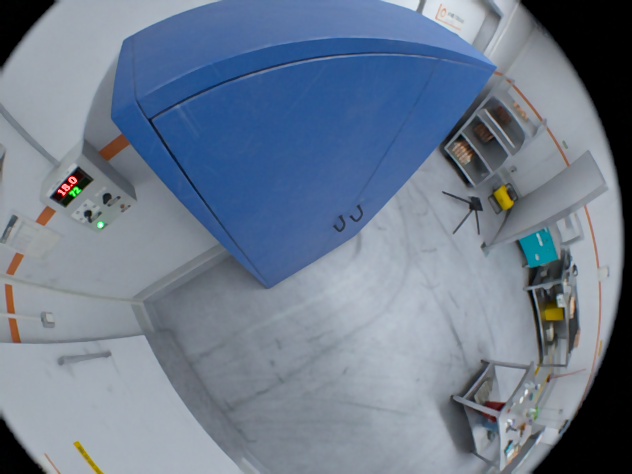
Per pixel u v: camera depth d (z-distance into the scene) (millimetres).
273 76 157
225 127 187
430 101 327
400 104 297
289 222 563
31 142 191
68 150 337
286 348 1697
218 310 1771
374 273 1883
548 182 1225
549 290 1401
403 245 1961
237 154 234
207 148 199
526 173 1639
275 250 746
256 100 175
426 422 1415
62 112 238
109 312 1115
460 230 2027
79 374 506
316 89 196
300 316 1775
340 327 1751
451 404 1454
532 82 700
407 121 372
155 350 1273
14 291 347
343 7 191
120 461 329
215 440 1071
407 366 1633
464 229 2033
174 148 172
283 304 1800
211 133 184
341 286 1849
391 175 714
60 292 711
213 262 1867
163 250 1185
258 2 191
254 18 152
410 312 1782
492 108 1472
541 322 1432
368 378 1614
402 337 1717
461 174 2264
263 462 1324
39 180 304
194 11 194
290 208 480
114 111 103
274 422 1486
